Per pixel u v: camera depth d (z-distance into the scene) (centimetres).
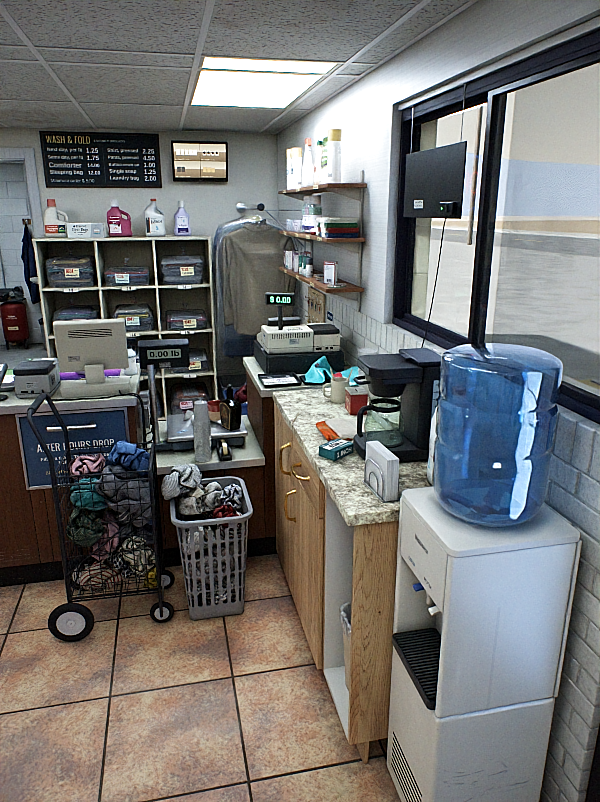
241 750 196.0
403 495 158.4
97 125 429.5
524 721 152.6
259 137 471.6
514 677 147.3
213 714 210.0
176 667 231.6
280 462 241.1
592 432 138.5
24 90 304.0
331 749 196.3
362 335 298.0
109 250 471.5
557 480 152.1
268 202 487.4
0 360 707.2
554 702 153.2
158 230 443.4
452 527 140.9
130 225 442.2
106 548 244.2
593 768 149.4
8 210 746.2
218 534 244.4
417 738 160.0
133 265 478.5
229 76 273.6
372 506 166.2
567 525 142.0
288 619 258.7
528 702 151.5
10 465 264.4
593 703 144.2
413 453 193.9
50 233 432.0
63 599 272.2
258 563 299.7
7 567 279.1
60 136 441.0
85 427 260.2
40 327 752.9
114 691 220.1
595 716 145.5
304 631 237.0
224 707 212.9
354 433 215.5
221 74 269.5
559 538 137.4
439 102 209.7
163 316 495.2
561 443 149.6
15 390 259.7
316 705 213.7
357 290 285.3
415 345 234.1
